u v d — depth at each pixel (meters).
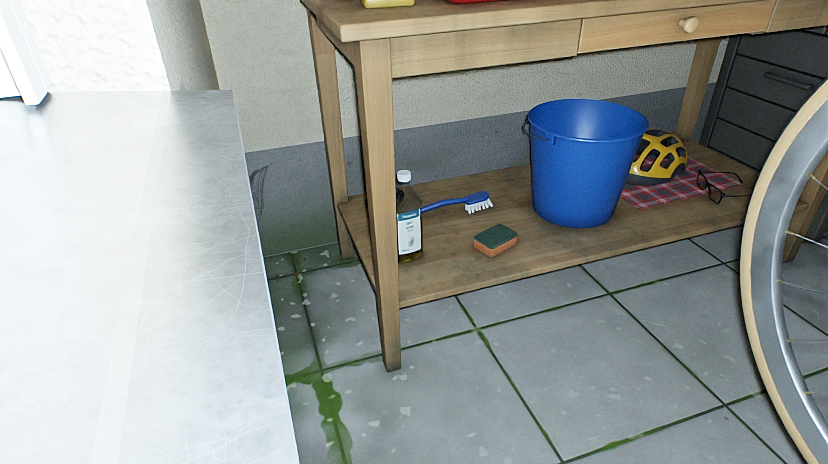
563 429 1.087
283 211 1.570
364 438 1.079
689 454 1.034
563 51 0.950
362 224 1.399
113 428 0.131
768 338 0.704
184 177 0.251
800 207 1.439
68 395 0.138
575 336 1.313
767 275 0.688
